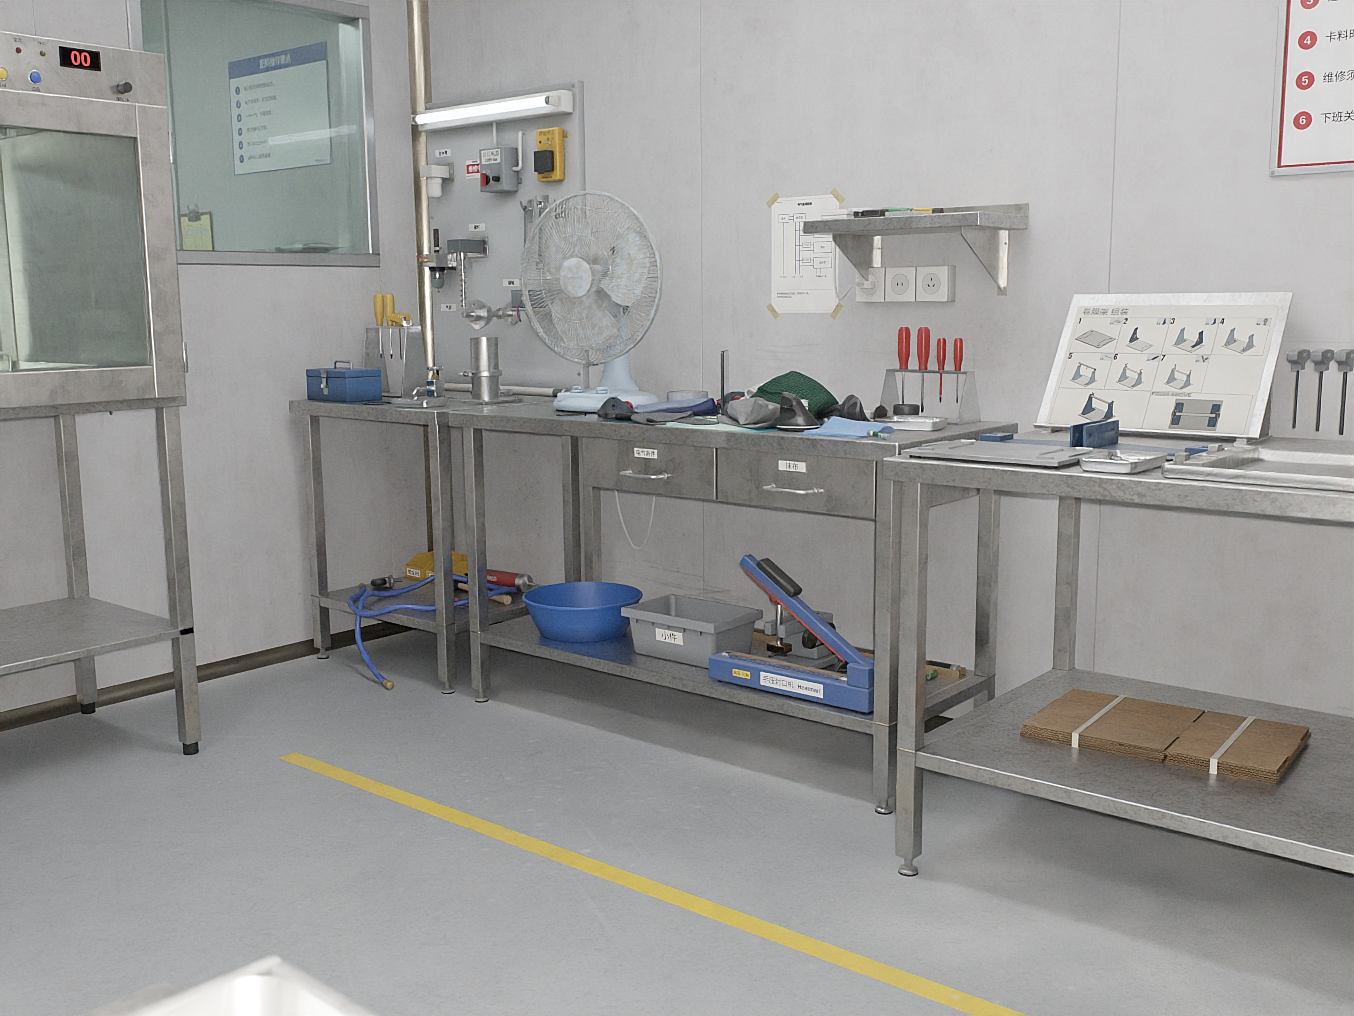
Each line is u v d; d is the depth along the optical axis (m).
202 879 2.525
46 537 3.497
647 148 3.726
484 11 4.073
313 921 2.349
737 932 2.294
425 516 4.479
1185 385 2.687
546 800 2.909
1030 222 3.028
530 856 2.616
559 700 3.636
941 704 2.946
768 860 2.587
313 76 4.653
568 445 3.985
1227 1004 2.046
